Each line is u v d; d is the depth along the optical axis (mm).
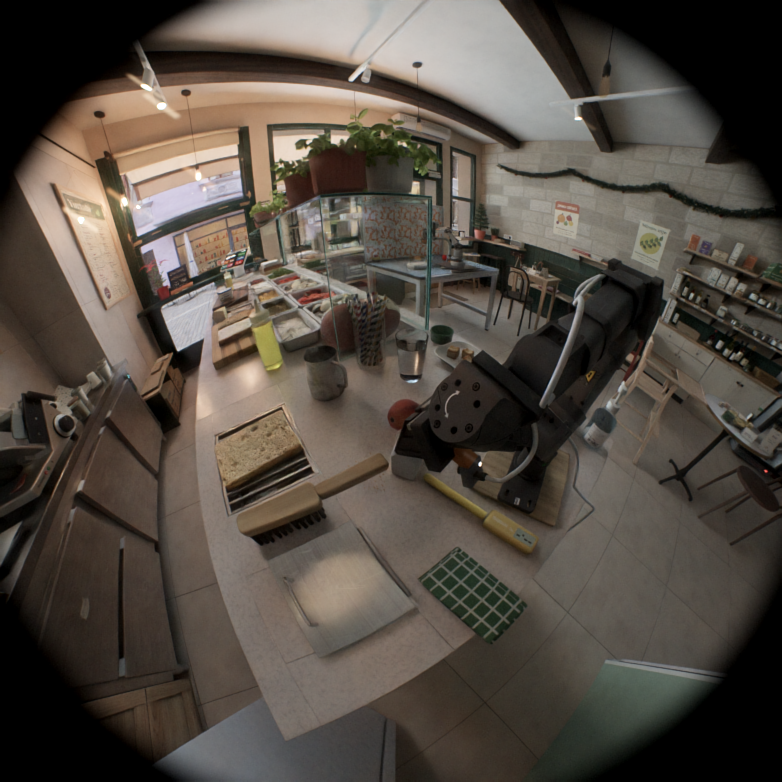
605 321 183
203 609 713
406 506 397
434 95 1277
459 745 303
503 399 172
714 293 1026
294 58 621
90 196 606
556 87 720
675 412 1597
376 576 300
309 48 558
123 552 534
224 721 149
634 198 1364
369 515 386
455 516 377
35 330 498
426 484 429
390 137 419
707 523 671
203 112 856
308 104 1312
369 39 541
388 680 175
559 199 2285
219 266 2108
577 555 905
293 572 297
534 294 3287
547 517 340
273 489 585
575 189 1975
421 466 459
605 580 735
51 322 572
